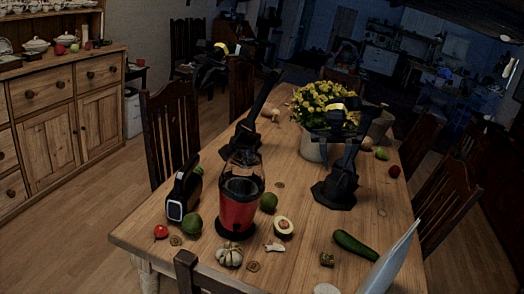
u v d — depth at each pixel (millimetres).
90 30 2228
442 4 5940
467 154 3795
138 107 2757
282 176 1377
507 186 2538
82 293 1312
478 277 2030
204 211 1052
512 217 2313
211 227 989
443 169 1316
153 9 3035
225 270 843
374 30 9902
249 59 1176
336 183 1262
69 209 1793
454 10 6306
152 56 3352
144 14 2921
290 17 7488
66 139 1916
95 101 2112
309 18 9620
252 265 880
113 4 2427
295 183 1347
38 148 1672
